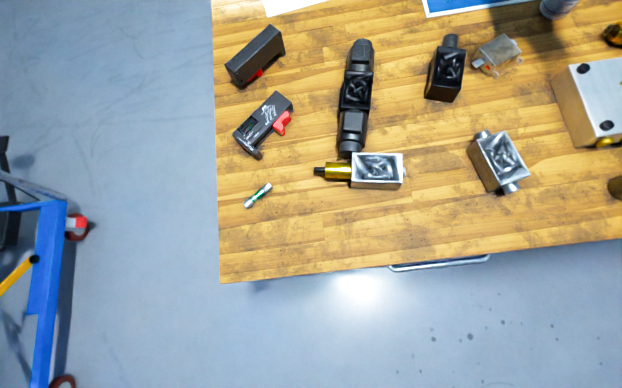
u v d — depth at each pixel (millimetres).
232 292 1317
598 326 1159
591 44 531
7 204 1308
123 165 1526
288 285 1303
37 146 1602
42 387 1106
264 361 1234
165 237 1409
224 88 577
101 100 1641
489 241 463
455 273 1254
